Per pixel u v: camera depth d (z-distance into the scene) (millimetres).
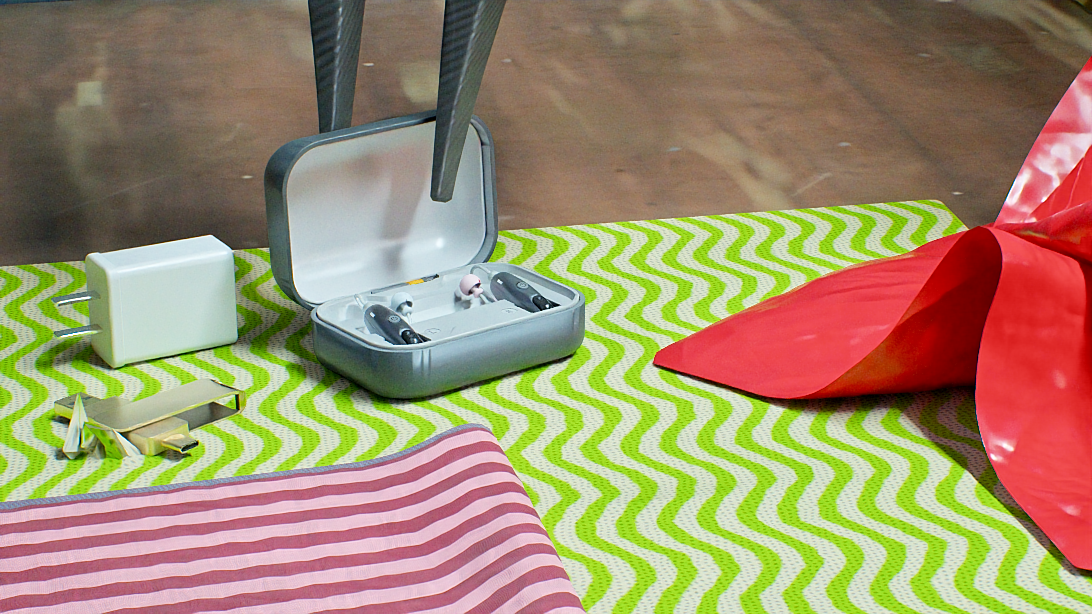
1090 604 772
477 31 962
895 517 831
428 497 841
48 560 811
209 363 970
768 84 1311
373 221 999
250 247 1096
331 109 988
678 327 993
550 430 903
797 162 1188
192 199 1159
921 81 1309
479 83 975
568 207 1136
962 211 1118
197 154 1222
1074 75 1313
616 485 859
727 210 1127
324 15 988
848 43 1381
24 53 1403
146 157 1220
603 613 774
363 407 927
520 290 967
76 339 997
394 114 1277
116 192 1171
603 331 991
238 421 918
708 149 1210
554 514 839
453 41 964
